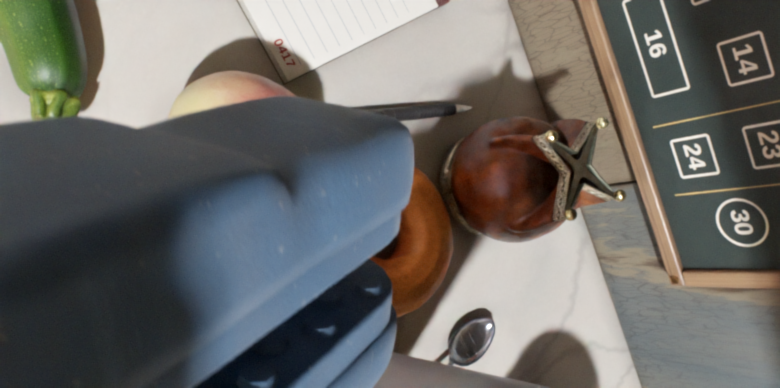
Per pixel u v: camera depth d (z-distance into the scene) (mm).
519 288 479
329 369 51
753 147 381
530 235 406
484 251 463
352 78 415
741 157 389
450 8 469
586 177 381
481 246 462
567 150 377
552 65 490
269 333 51
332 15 403
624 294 520
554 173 382
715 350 469
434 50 456
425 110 434
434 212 396
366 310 57
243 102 56
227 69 368
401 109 424
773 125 366
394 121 57
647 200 449
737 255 415
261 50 381
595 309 523
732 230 411
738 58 368
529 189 382
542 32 486
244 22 377
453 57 466
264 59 382
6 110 303
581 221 525
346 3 410
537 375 480
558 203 372
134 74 339
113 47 334
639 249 492
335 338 52
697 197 423
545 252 498
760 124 372
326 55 398
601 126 384
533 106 508
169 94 348
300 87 393
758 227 396
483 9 488
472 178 398
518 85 501
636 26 413
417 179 392
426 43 453
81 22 326
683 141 416
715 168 405
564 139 398
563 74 485
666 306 491
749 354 447
